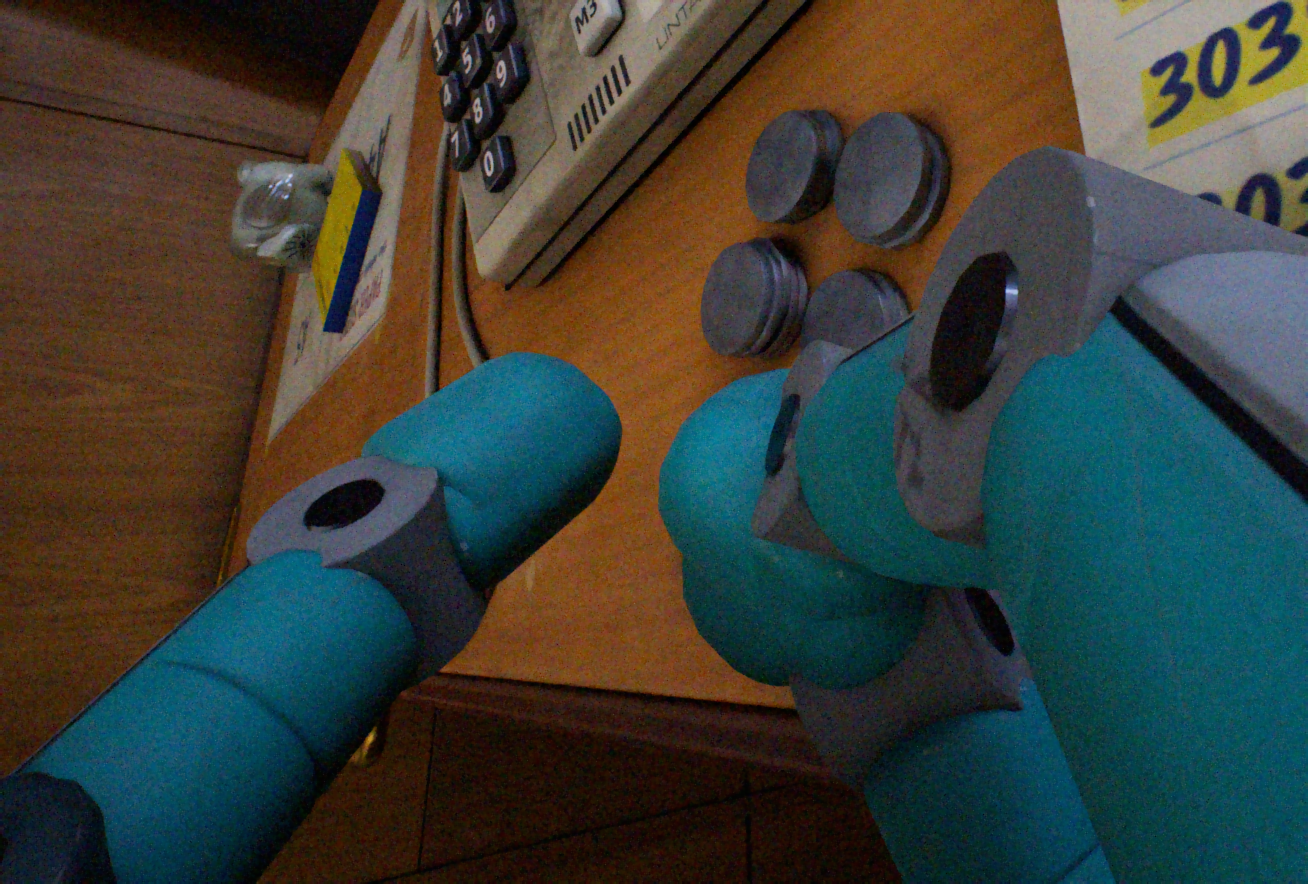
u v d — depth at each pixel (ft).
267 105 3.571
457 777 3.113
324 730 0.263
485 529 0.333
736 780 3.697
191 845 0.226
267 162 2.361
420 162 1.668
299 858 2.792
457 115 0.976
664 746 0.612
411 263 1.550
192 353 3.107
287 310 2.888
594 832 3.293
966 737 0.269
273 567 0.287
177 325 3.112
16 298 2.882
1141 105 0.339
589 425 0.377
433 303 1.318
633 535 0.702
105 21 3.334
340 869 2.840
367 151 2.218
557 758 3.323
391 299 1.622
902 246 0.510
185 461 2.983
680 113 0.738
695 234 0.723
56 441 2.809
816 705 0.289
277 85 3.624
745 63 0.693
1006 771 0.264
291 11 3.389
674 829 3.465
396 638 0.292
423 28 1.941
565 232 0.882
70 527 2.755
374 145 2.149
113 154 3.190
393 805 2.978
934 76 0.524
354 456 1.597
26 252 2.940
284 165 2.362
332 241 2.097
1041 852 0.254
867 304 0.506
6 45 3.122
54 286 2.950
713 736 0.566
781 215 0.571
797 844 3.753
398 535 0.301
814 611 0.274
